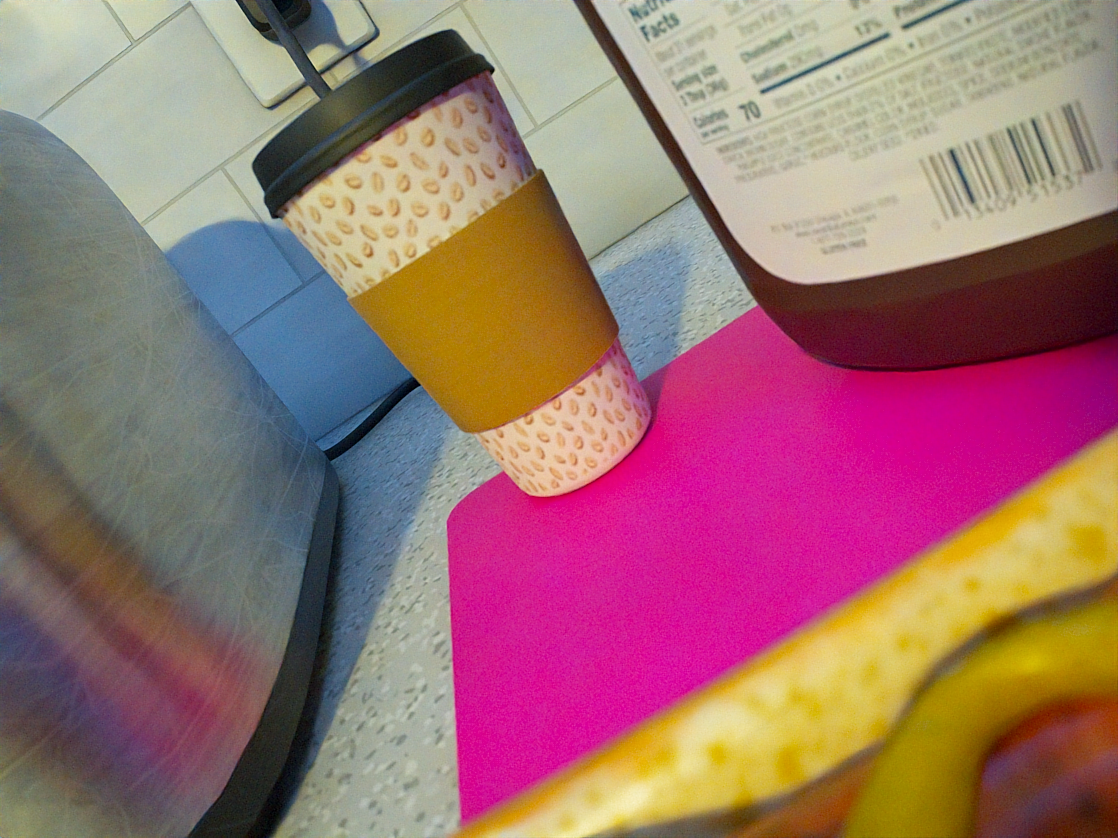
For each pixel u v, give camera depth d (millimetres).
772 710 55
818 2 118
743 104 139
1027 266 125
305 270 435
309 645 203
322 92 310
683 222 406
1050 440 123
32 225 203
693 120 150
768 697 55
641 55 148
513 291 181
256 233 426
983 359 146
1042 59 107
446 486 276
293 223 182
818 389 180
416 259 175
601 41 156
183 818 141
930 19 111
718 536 155
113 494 164
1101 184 113
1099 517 53
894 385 163
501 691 152
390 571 241
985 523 56
